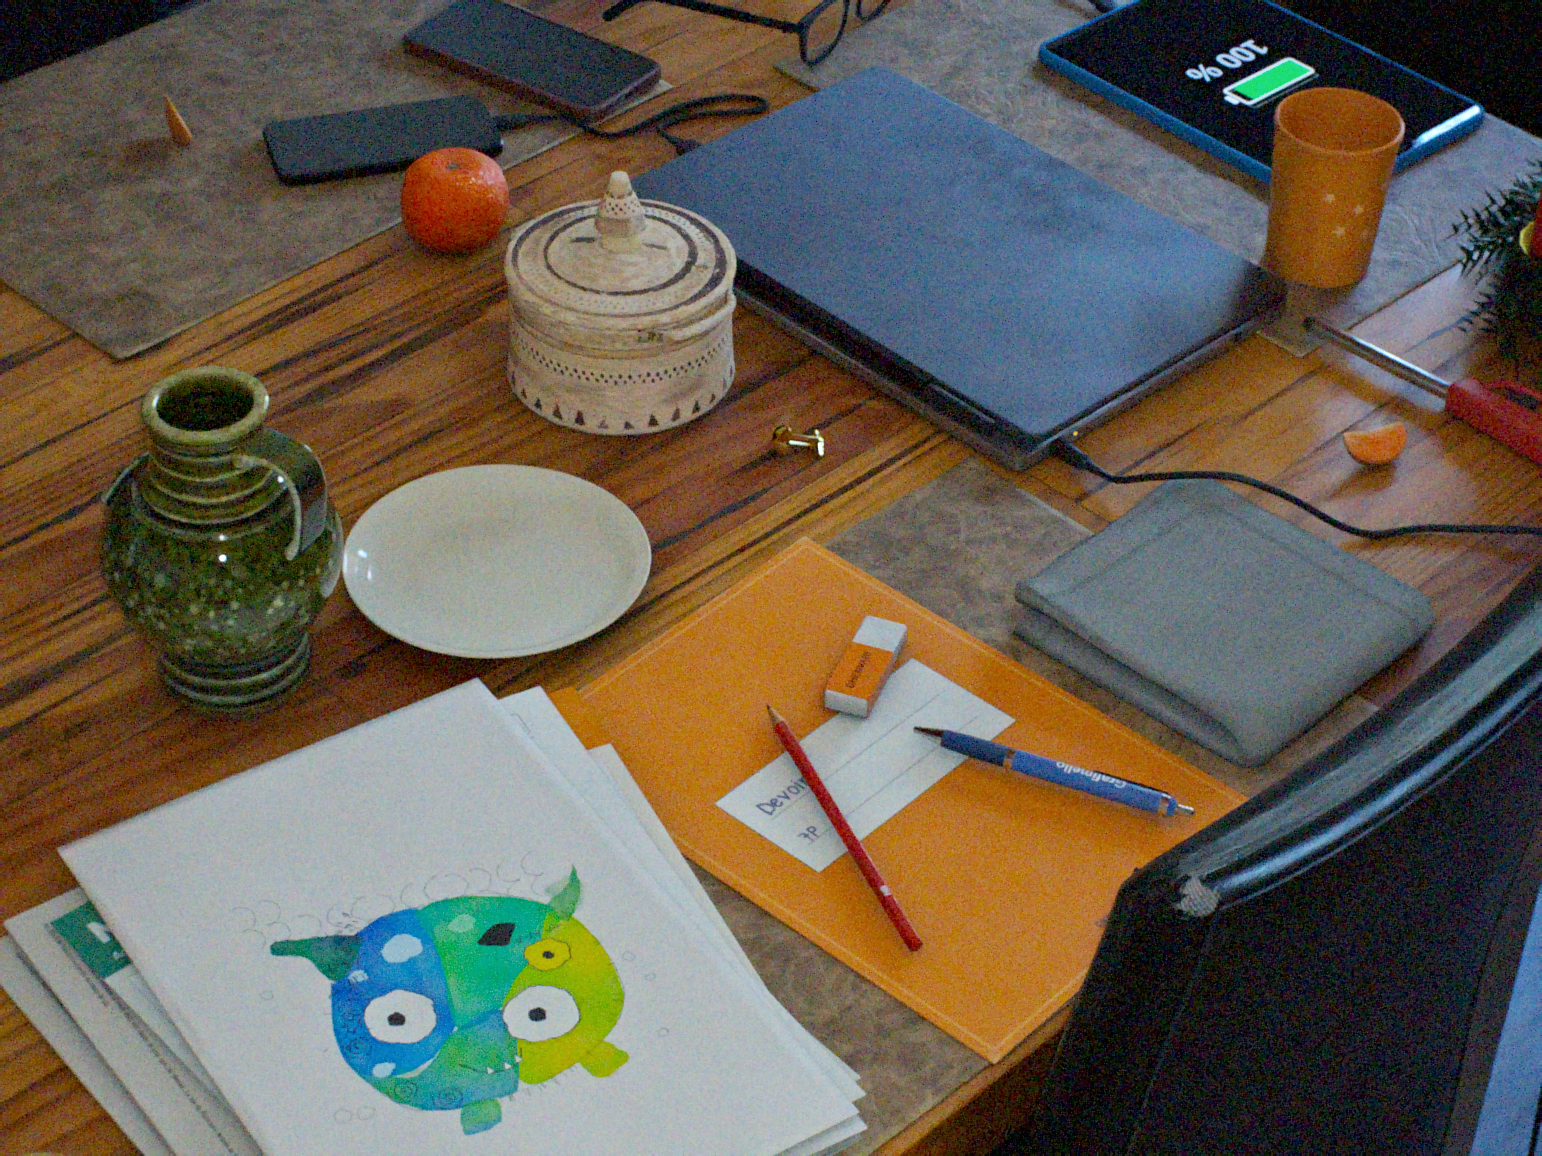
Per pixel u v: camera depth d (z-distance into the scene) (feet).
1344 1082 4.535
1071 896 4.521
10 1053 4.248
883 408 5.474
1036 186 5.940
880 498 5.271
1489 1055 6.303
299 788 4.591
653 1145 4.074
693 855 4.570
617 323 5.240
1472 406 5.440
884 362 5.481
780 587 5.054
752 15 6.307
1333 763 3.775
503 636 4.926
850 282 5.666
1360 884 3.887
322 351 5.569
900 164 5.990
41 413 5.403
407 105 6.182
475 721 4.714
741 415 5.447
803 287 5.649
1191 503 5.162
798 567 5.094
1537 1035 7.694
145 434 5.362
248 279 5.736
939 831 4.621
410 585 5.024
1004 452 5.321
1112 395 5.417
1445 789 3.888
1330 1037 4.311
